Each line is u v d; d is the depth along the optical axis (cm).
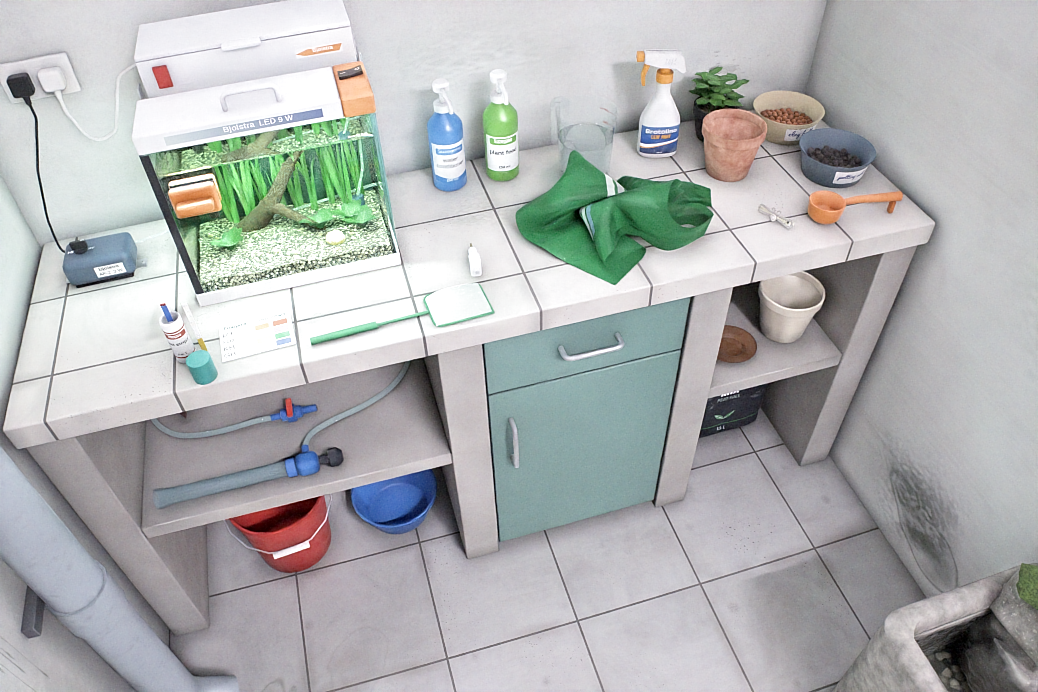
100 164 142.4
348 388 167.6
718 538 186.2
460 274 137.4
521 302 131.8
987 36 124.0
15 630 108.3
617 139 166.9
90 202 147.0
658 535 187.4
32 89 126.8
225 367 123.4
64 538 108.4
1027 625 122.9
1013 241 128.8
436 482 190.1
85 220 149.2
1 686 101.0
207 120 112.2
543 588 178.8
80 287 138.4
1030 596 120.4
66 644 122.9
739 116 154.6
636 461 176.3
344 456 155.0
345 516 193.9
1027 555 140.4
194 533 180.0
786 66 170.6
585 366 147.9
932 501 164.6
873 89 154.3
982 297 138.5
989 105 127.1
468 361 137.0
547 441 161.2
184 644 171.4
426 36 143.6
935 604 128.9
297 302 133.6
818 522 188.2
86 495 133.3
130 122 138.7
